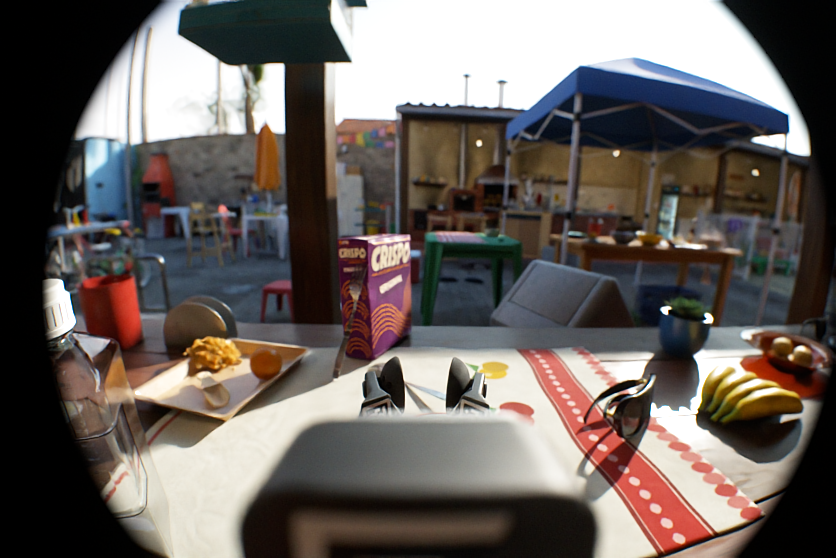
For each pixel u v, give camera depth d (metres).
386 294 0.633
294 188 1.096
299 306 1.193
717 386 0.477
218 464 0.350
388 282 0.641
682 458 0.380
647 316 3.222
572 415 0.472
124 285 0.584
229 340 0.625
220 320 0.632
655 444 0.408
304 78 1.015
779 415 0.450
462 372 0.233
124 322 0.588
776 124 2.362
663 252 2.832
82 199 7.011
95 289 0.541
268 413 0.450
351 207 8.681
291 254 1.147
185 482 0.318
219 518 0.284
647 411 0.442
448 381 0.225
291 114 1.039
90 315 0.547
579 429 0.442
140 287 1.994
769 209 9.714
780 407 0.415
